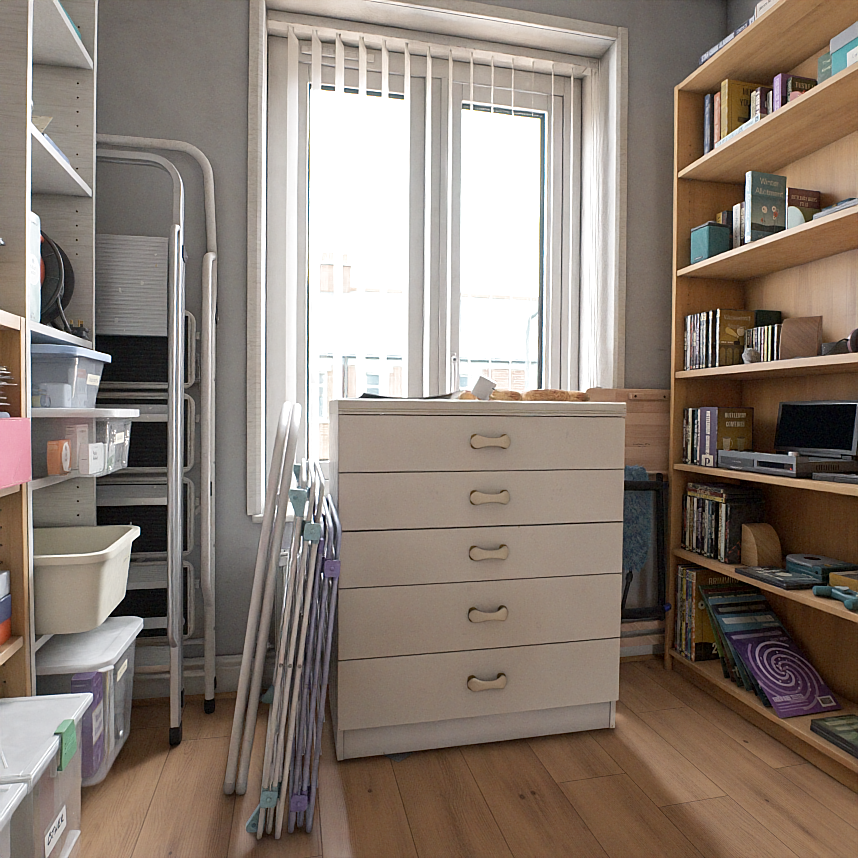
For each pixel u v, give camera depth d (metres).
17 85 1.080
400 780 1.436
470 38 2.093
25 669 1.093
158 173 1.782
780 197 1.697
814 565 1.644
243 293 1.847
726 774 1.462
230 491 1.856
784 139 1.722
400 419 1.487
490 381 1.566
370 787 1.408
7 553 1.081
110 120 1.748
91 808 1.311
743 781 1.432
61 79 1.434
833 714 1.598
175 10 1.777
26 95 1.084
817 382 1.794
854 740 1.415
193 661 1.835
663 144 2.149
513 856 1.186
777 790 1.395
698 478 2.074
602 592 1.624
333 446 1.626
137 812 1.302
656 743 1.605
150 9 1.762
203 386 1.679
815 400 1.774
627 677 2.016
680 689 1.926
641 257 2.142
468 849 1.205
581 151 2.348
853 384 1.675
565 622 1.602
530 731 1.612
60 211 1.443
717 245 1.922
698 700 1.851
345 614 1.472
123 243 1.576
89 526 1.460
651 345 2.161
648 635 2.127
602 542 1.619
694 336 1.990
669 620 2.067
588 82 2.289
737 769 1.482
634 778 1.447
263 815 1.197
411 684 1.514
